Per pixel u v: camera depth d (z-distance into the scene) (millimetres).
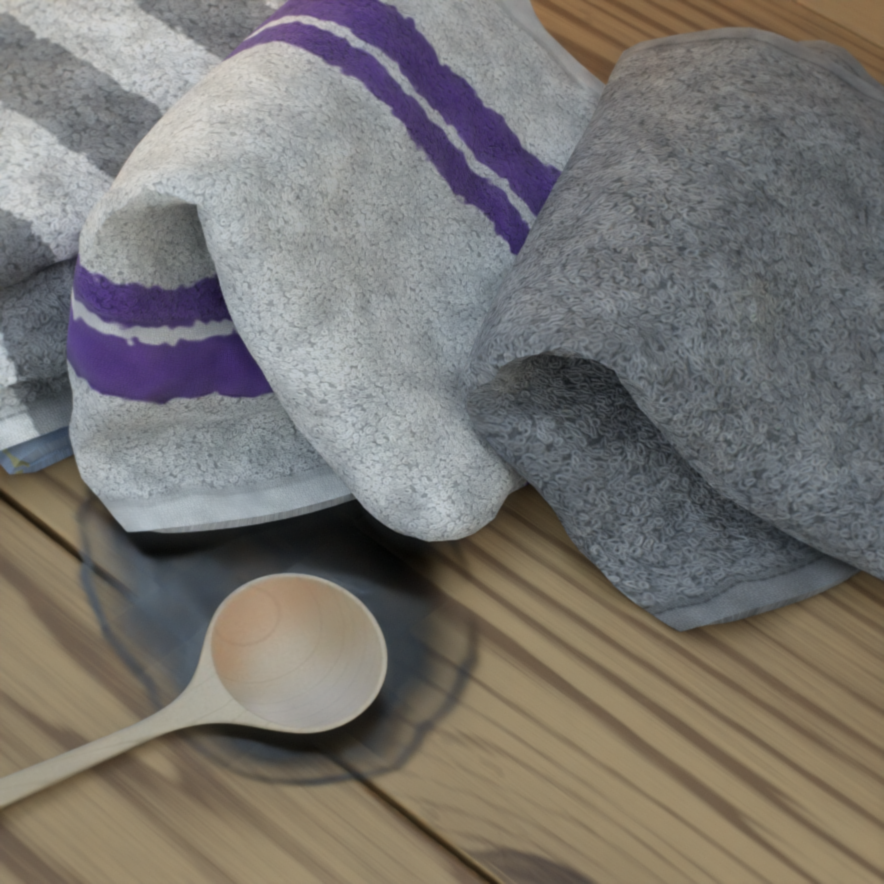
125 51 428
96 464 411
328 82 393
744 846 380
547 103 458
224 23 438
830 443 404
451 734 392
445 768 387
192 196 352
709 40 473
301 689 392
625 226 402
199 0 440
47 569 410
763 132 435
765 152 431
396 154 403
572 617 412
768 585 412
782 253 418
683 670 405
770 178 427
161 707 391
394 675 399
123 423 402
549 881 373
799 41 502
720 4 545
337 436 389
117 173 408
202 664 391
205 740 387
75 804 376
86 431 401
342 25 408
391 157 402
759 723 398
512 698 398
